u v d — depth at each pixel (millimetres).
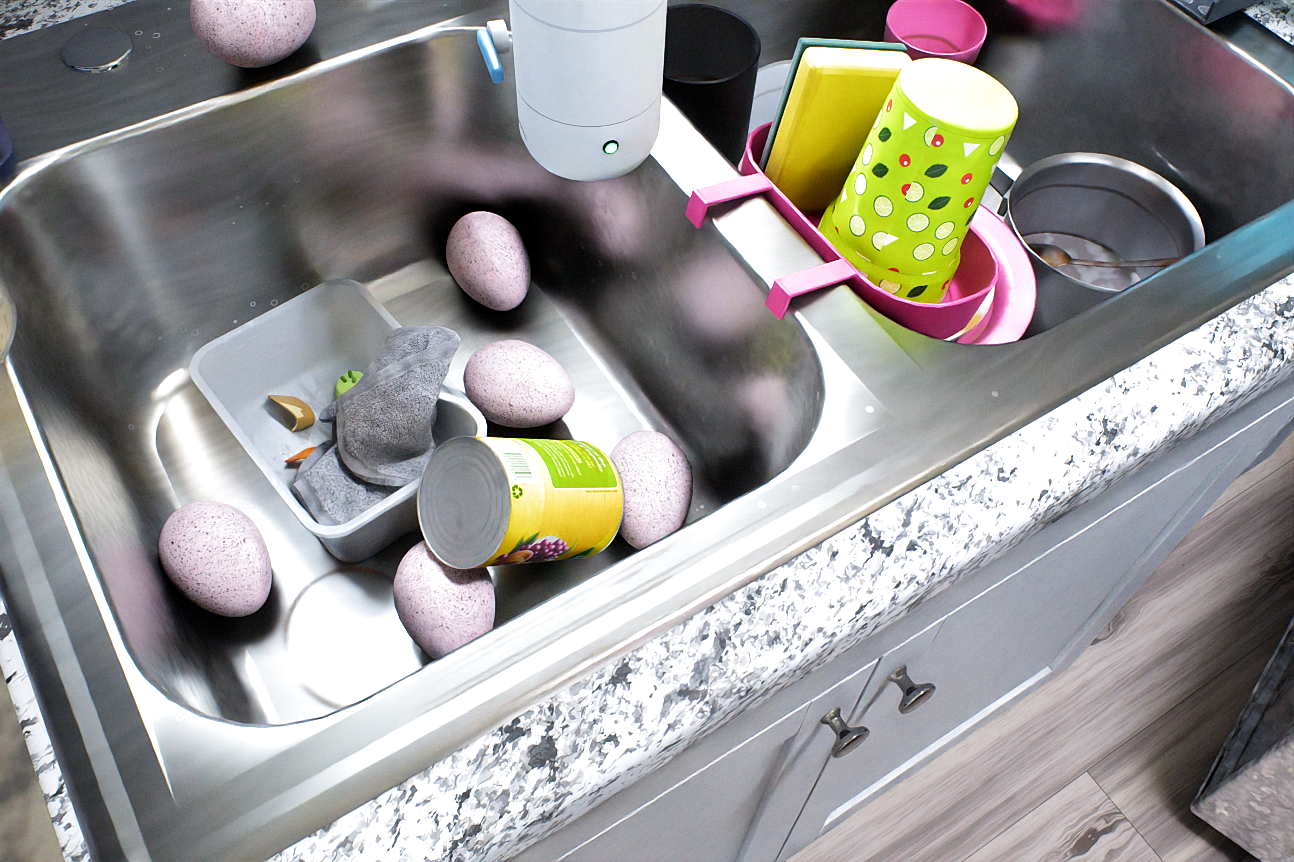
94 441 673
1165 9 783
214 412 779
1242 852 1352
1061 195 871
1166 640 1508
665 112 690
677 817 789
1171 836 1359
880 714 891
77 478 561
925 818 1360
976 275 669
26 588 492
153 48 706
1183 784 1396
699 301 684
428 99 761
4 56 696
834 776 989
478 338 826
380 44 717
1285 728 1224
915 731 1109
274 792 447
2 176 636
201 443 764
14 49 699
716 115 763
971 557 533
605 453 703
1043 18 874
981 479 549
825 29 932
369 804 449
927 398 572
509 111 775
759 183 654
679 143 675
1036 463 556
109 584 505
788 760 821
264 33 660
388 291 846
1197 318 611
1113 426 571
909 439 557
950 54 871
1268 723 1353
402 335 727
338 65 708
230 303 790
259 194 741
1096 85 857
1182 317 610
